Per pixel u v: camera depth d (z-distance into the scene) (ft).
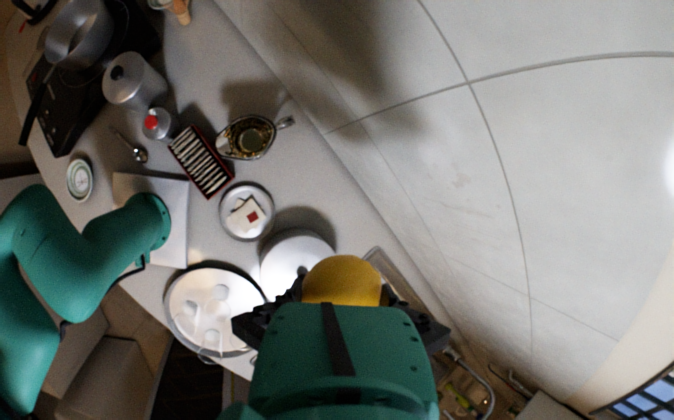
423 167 0.911
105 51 0.775
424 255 1.767
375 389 0.216
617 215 0.286
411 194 1.189
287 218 1.685
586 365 0.610
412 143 0.851
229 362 1.698
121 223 0.805
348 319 0.451
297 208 1.700
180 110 1.259
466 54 0.403
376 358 0.322
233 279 1.599
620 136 0.209
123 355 2.988
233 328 0.477
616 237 0.307
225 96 1.360
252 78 1.401
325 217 1.793
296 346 0.344
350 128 1.196
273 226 1.657
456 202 0.885
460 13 0.333
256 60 1.381
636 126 0.167
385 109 0.824
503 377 2.693
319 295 0.682
